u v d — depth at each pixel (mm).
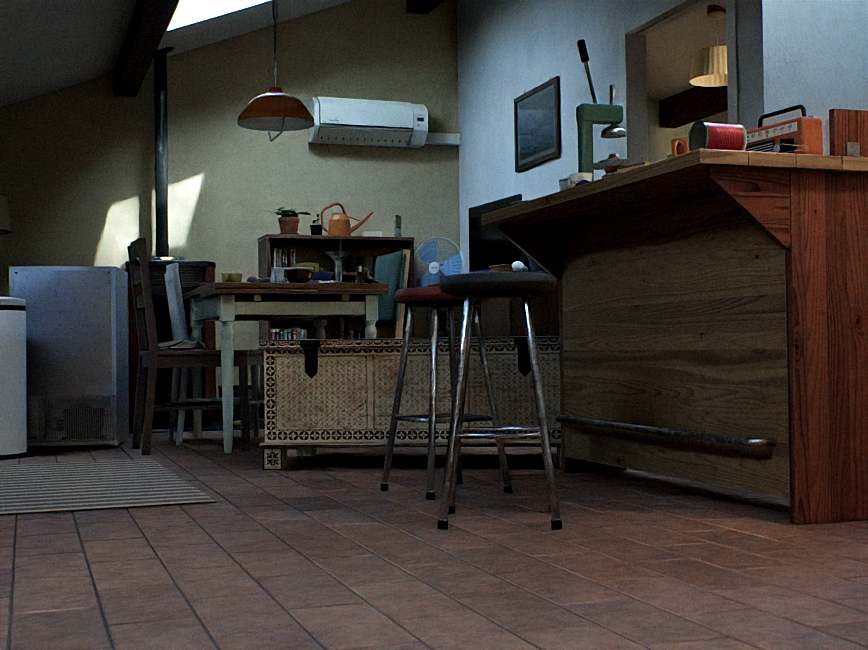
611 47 6098
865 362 2952
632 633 1812
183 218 7598
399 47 8117
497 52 7563
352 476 4104
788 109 3158
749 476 3063
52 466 4547
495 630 1843
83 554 2589
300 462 4640
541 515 3096
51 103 7340
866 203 2963
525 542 2670
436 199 8185
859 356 2946
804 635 1787
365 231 7751
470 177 8034
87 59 6828
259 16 7402
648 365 3556
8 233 7121
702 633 1807
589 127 4070
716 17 7084
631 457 3659
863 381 2949
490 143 7686
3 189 7234
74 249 7367
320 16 7933
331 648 1744
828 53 4958
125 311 5785
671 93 8577
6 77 6534
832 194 2929
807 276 2899
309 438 4354
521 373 4276
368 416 4332
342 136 7831
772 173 2876
